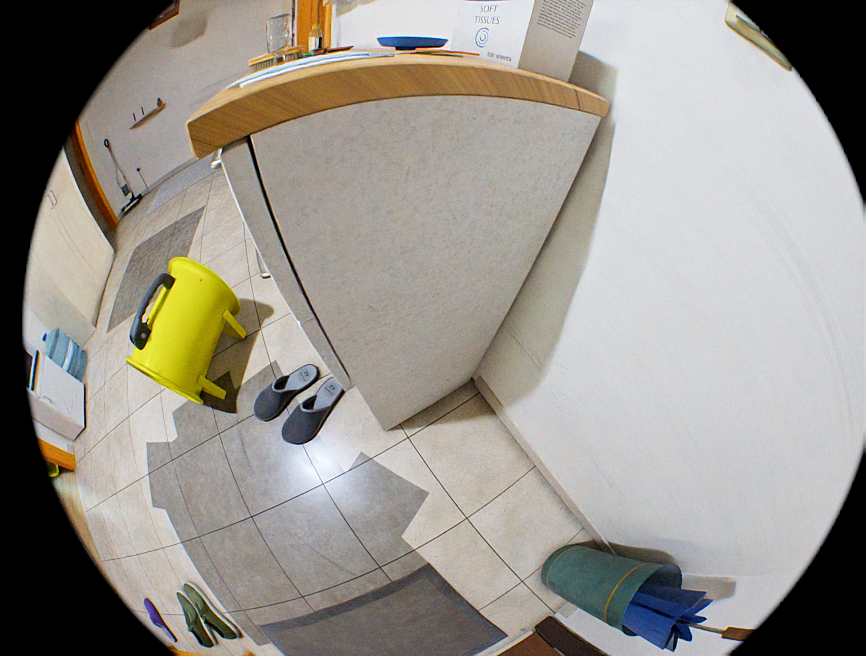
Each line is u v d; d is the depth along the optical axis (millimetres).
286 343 930
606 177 276
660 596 221
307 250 172
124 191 1104
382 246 219
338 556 584
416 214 212
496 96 145
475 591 574
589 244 354
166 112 975
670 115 156
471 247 301
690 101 124
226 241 1158
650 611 196
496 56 168
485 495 763
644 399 370
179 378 513
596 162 275
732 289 188
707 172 159
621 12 96
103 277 767
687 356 276
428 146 161
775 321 141
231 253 1118
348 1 361
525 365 649
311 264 185
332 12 465
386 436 825
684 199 201
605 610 287
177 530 417
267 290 1035
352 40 507
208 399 746
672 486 348
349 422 828
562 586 481
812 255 73
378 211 186
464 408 910
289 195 130
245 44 1043
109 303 773
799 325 108
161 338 476
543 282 476
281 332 949
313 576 521
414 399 703
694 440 290
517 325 605
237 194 107
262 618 346
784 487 109
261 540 542
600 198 300
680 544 332
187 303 571
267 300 1010
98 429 409
